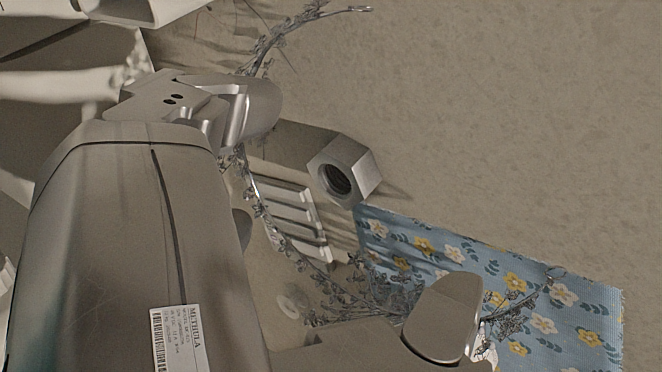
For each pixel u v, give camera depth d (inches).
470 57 7.83
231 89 7.26
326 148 10.03
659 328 7.93
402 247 10.74
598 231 7.82
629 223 7.46
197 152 4.66
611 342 8.53
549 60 7.10
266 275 15.25
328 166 10.53
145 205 3.77
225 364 3.16
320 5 8.54
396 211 10.43
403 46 8.50
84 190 3.75
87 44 11.19
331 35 9.38
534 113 7.60
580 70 6.90
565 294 8.66
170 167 4.28
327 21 9.28
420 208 9.97
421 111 8.88
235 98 7.40
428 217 9.94
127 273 3.30
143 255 3.43
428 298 5.45
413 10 8.08
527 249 8.81
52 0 10.49
